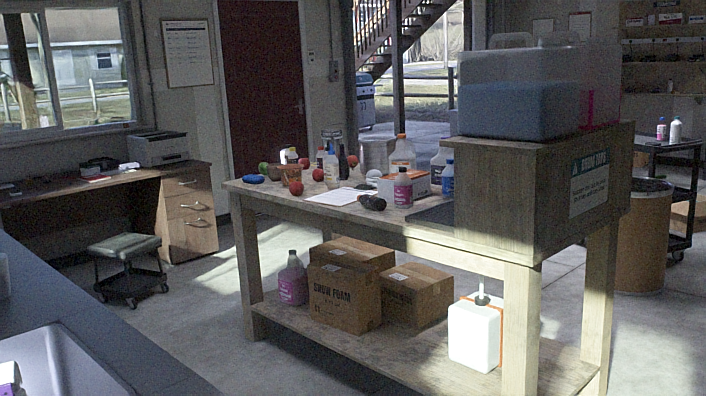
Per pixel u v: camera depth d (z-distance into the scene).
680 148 3.692
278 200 2.683
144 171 4.272
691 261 3.992
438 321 2.850
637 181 3.607
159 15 4.751
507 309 1.908
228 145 5.376
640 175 6.551
